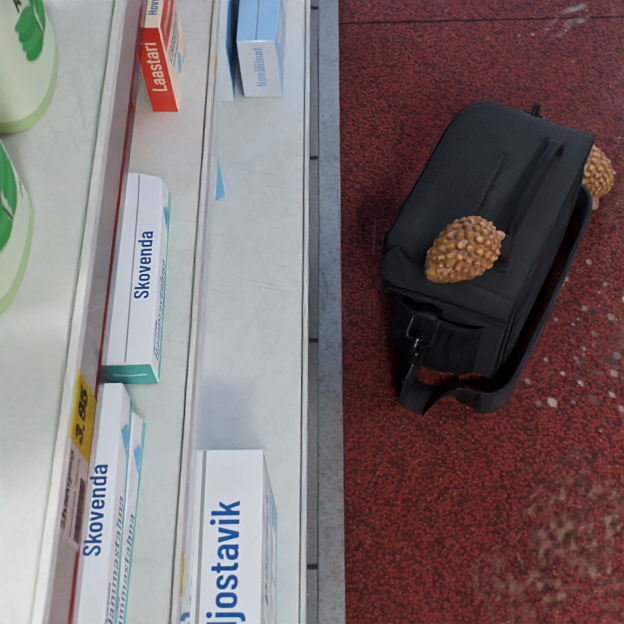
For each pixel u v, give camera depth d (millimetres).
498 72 1524
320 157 1459
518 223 1099
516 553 1175
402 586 1162
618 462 1222
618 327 1310
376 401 1274
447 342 1188
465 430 1250
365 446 1246
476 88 1511
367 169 1448
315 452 1245
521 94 1502
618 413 1253
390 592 1159
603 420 1249
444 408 1266
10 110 469
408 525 1196
